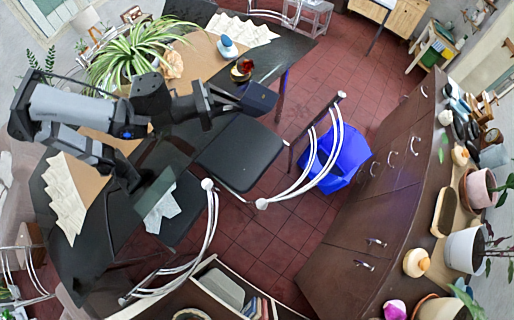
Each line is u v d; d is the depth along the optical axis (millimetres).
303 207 1207
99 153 371
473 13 594
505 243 223
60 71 1177
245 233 1154
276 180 1274
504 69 533
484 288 219
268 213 1198
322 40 1852
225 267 988
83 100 229
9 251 631
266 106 440
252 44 711
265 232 1154
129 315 240
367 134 1397
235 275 971
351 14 2215
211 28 772
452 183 436
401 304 300
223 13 789
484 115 465
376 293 348
